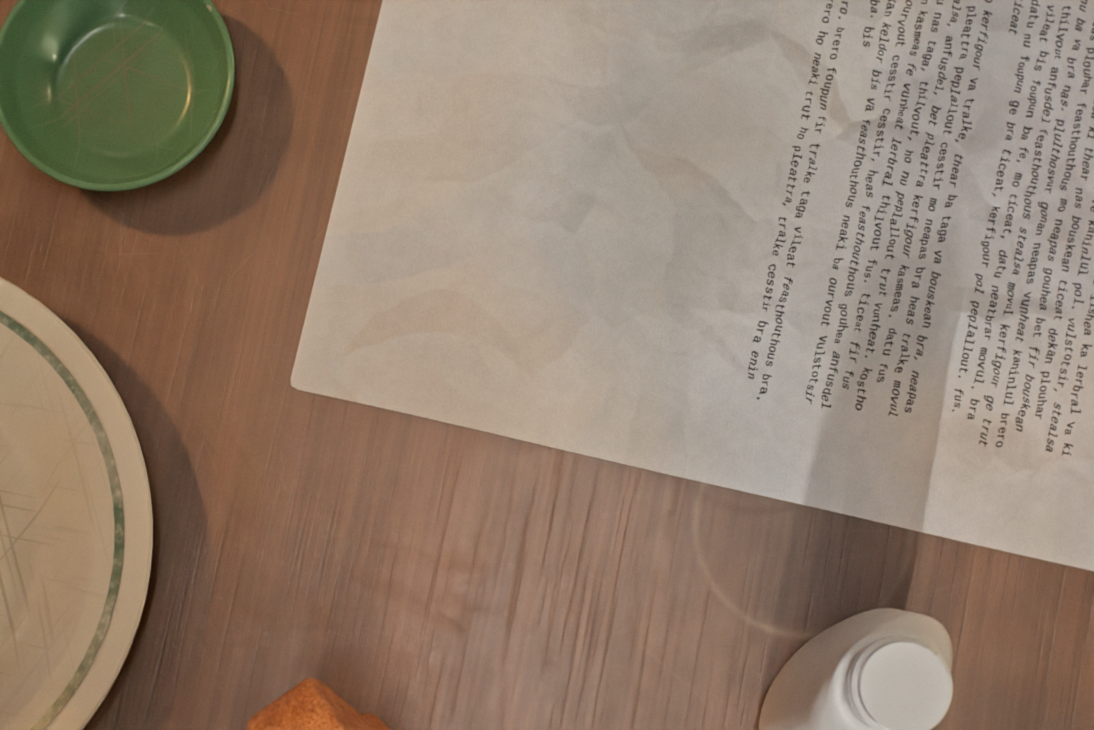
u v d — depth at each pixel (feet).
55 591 2.039
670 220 2.122
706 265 2.116
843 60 2.148
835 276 2.114
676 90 2.142
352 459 2.089
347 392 2.096
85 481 2.036
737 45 2.150
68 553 2.040
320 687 1.669
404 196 2.125
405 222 2.121
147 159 2.107
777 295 2.111
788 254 2.118
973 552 2.077
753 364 2.101
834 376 2.100
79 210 2.125
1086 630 2.066
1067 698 2.056
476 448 2.091
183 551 2.075
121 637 1.999
